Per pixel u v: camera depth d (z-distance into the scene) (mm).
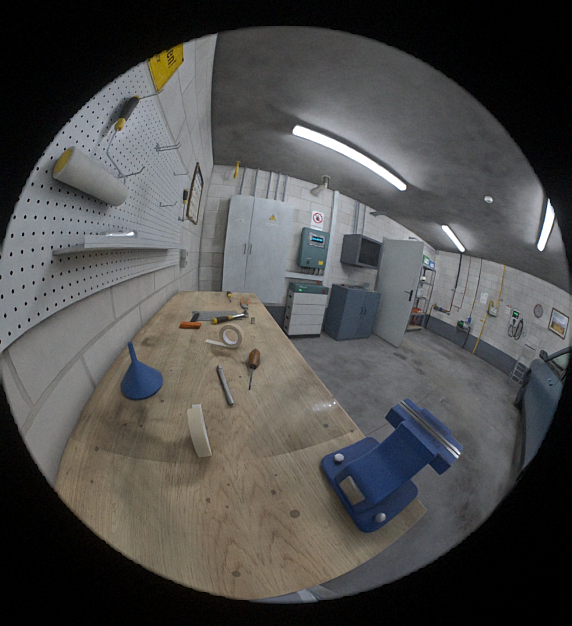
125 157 197
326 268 2765
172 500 112
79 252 170
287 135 1109
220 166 1756
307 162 1622
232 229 1970
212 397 345
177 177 643
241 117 823
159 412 261
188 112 394
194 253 1754
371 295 2783
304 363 535
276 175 2046
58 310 127
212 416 295
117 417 202
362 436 278
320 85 416
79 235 157
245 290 2301
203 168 1249
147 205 437
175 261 973
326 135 1013
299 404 366
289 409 348
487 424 774
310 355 2319
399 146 837
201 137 799
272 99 608
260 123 927
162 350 467
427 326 4290
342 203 2506
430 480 550
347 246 2656
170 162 487
